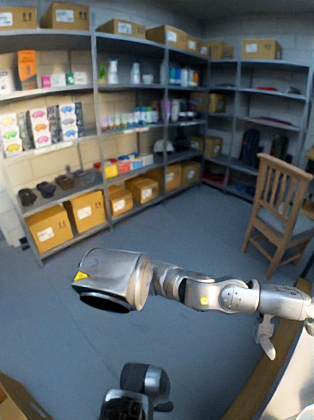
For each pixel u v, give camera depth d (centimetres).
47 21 96.4
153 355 104.8
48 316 122.7
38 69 132.3
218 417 72.2
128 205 221.8
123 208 217.9
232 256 177.2
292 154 209.5
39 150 125.4
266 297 25.7
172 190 265.8
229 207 252.8
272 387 25.6
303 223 137.1
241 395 66.9
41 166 174.3
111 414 24.9
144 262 22.2
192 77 211.5
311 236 141.6
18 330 109.6
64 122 136.1
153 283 37.8
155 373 42.7
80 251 182.5
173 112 216.5
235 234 204.9
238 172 296.7
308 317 22.7
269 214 148.2
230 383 87.6
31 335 108.3
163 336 115.7
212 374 93.3
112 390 34.4
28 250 180.2
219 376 91.9
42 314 123.4
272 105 219.8
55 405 74.1
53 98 154.5
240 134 271.7
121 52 172.0
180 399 82.3
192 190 294.0
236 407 62.5
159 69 220.3
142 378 40.4
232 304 26.6
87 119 188.4
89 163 212.4
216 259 174.6
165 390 42.8
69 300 136.1
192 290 28.8
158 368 44.8
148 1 161.4
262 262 168.9
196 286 28.5
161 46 154.8
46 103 152.3
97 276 18.8
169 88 185.5
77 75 128.8
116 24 121.9
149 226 217.7
